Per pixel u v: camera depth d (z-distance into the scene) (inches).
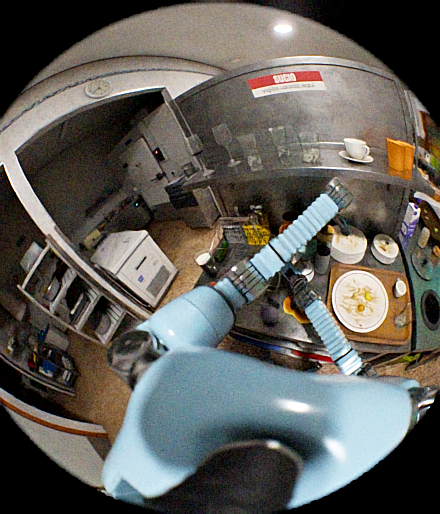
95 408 45.27
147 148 93.94
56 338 78.64
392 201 15.88
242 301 12.76
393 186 13.52
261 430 2.50
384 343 11.51
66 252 35.22
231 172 21.34
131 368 6.34
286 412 2.62
